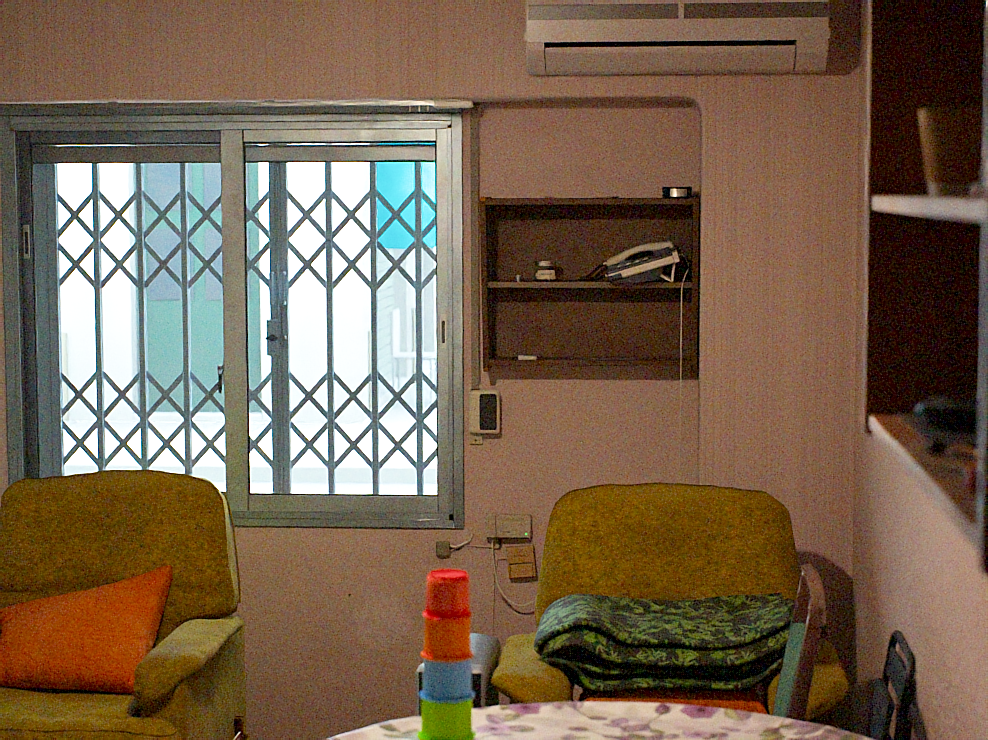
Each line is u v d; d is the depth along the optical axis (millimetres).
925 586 4038
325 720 5970
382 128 5782
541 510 5858
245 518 5921
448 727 3277
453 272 5803
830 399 5520
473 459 5861
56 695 5035
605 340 5790
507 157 5772
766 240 5495
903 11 2696
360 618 5932
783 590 5130
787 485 5551
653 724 3648
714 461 5562
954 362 2733
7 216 5897
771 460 5549
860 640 5329
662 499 5210
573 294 5785
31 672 5056
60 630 5133
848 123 5447
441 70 5525
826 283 5492
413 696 5941
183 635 5021
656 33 5279
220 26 5565
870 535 5090
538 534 5865
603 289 5777
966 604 3500
